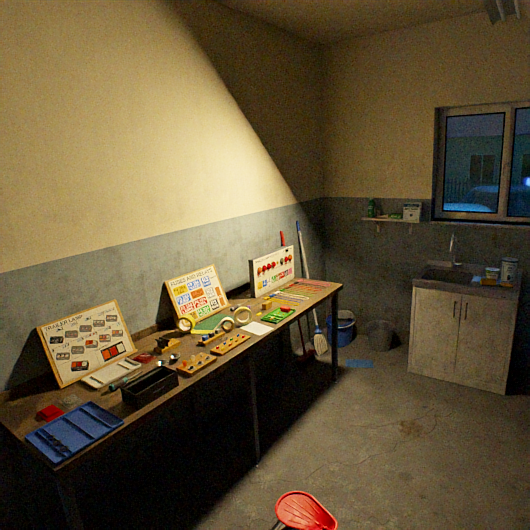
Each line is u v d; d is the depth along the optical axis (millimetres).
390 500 2151
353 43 3557
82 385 1869
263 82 3081
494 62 2951
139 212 2273
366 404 3052
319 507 1706
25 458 1856
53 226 1867
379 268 3964
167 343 2197
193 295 2617
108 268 2145
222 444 2701
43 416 1632
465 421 2757
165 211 2431
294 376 3528
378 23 3142
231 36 2722
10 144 1664
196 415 2764
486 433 2615
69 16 1797
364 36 3483
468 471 2305
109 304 2154
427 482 2253
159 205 2387
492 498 2099
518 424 2672
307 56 3573
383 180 3721
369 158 3748
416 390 3184
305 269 3785
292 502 1744
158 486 2348
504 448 2462
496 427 2664
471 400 2990
